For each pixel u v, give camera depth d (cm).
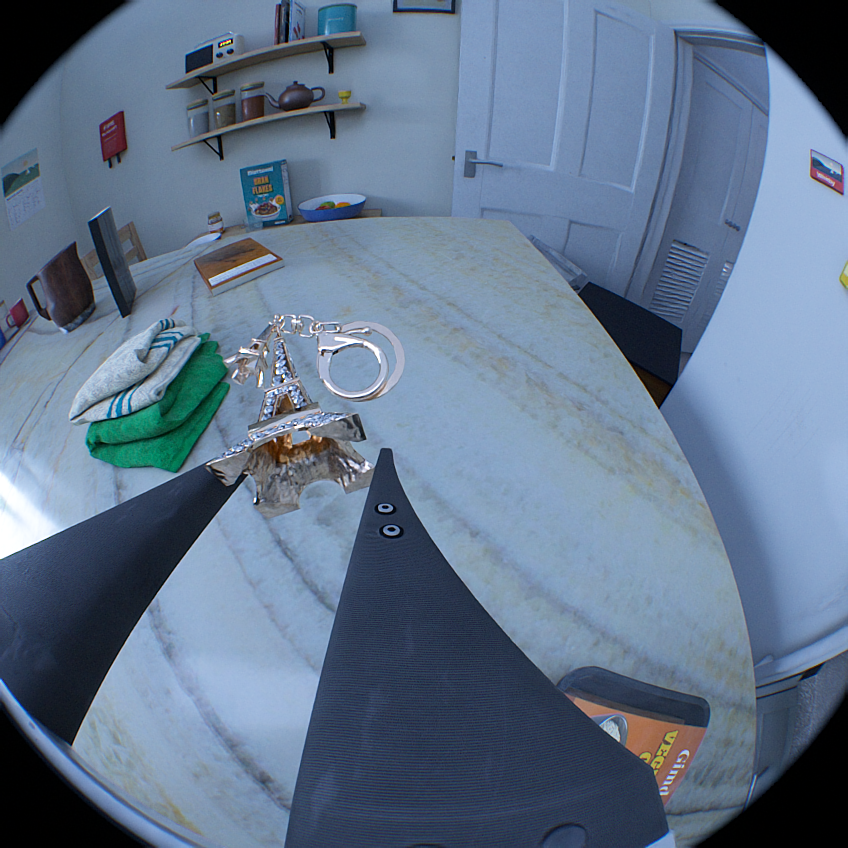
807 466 21.1
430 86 92.0
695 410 44.7
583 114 84.9
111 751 7.5
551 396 33.8
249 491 25.9
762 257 25.4
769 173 17.6
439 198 132.6
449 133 109.1
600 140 93.0
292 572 21.8
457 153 104.2
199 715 13.4
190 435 28.1
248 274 49.5
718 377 38.9
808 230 15.1
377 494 7.6
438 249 57.8
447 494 26.5
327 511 25.2
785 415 25.5
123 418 25.4
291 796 10.5
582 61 65.6
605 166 101.7
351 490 10.8
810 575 16.8
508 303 45.6
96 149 73.4
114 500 23.6
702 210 120.7
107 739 8.3
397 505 7.2
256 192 110.8
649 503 25.6
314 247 59.0
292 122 99.2
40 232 73.6
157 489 6.5
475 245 60.1
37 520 19.8
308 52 73.6
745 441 33.3
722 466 38.0
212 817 6.9
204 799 8.1
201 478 7.4
